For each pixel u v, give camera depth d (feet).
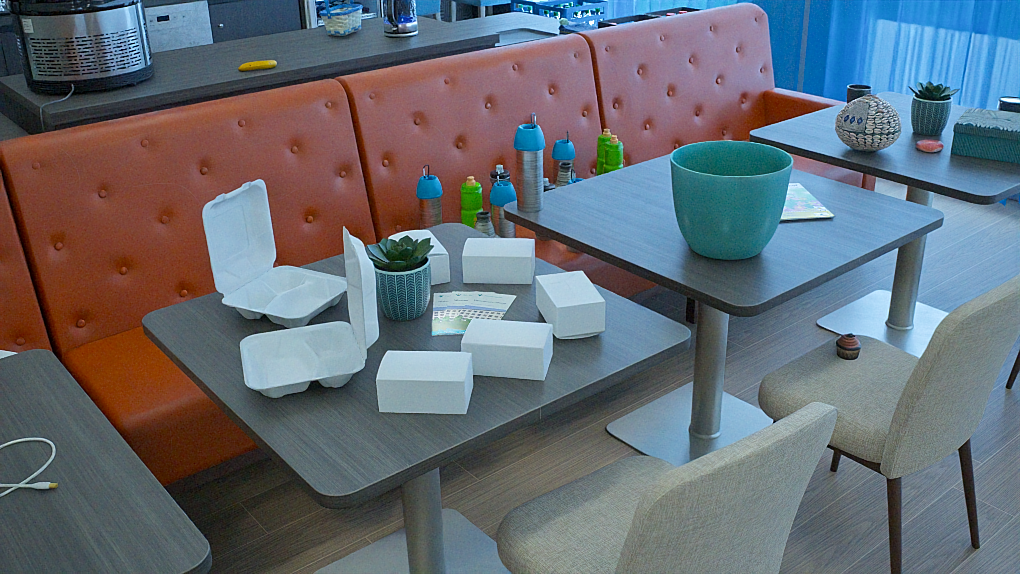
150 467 8.003
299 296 7.495
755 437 5.108
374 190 10.850
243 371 6.238
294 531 8.840
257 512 9.098
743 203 7.630
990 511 8.864
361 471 5.491
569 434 10.171
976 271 13.605
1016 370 10.659
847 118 10.417
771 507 5.479
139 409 8.006
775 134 11.257
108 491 5.361
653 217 8.949
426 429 5.864
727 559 5.545
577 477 9.494
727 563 5.576
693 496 4.967
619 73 12.895
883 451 7.392
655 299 13.019
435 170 11.285
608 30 12.897
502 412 6.018
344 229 6.448
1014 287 6.683
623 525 6.429
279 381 6.405
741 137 14.482
